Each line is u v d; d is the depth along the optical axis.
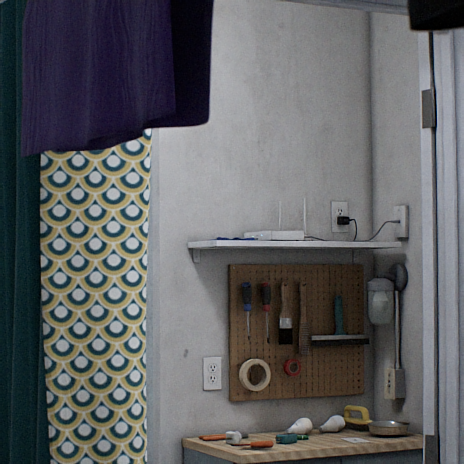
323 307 4.287
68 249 1.220
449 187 2.557
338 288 4.316
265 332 4.185
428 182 2.644
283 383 4.206
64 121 0.801
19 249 1.331
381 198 4.362
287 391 4.232
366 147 4.417
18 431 1.321
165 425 4.034
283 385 4.205
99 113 0.726
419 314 4.129
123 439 1.224
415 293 4.154
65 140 0.800
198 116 0.675
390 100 4.315
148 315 4.133
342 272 4.326
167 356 4.048
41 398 1.242
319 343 4.229
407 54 4.217
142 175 1.263
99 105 0.726
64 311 1.214
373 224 4.409
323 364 4.276
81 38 0.780
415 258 4.158
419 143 4.146
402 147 4.242
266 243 3.952
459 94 2.546
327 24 4.373
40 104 0.851
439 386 2.604
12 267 1.360
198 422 4.084
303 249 4.285
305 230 4.039
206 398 4.101
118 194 1.245
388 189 4.321
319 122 4.338
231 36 4.206
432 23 0.415
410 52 4.200
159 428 4.029
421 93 2.667
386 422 4.118
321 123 4.341
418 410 4.120
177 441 4.049
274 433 4.151
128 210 1.250
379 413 4.345
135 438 1.234
